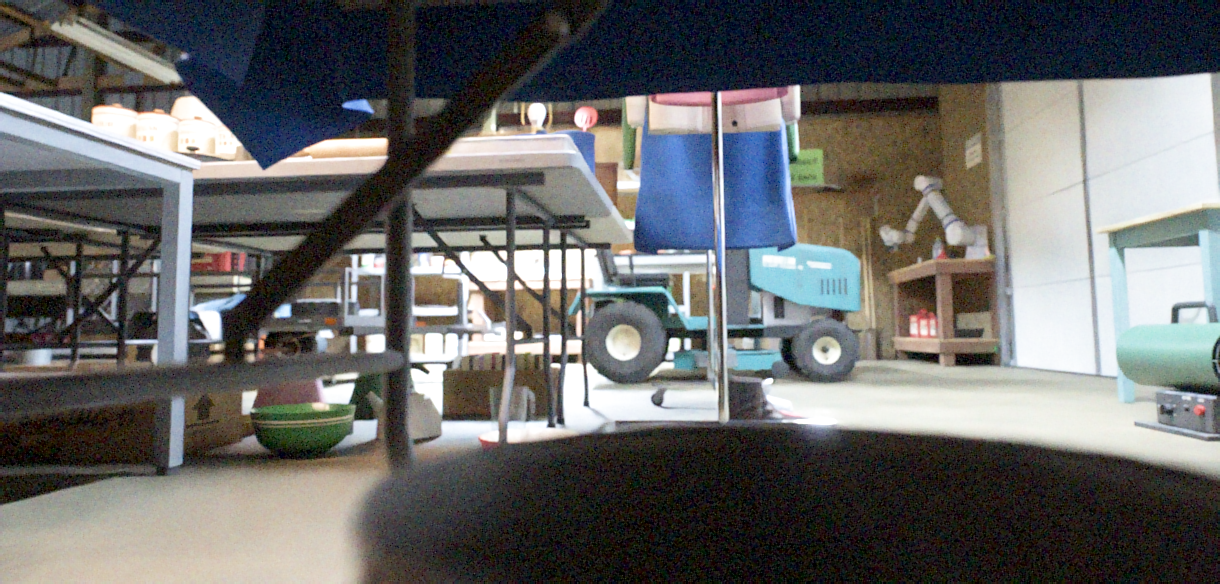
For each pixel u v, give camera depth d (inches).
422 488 9.26
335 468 69.19
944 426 93.43
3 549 43.84
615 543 12.12
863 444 12.43
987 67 31.53
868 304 291.42
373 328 186.11
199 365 15.54
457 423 102.78
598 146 313.40
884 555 12.01
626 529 12.24
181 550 43.19
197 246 127.28
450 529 9.74
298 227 100.28
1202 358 80.06
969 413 107.24
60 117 55.05
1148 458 9.24
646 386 167.70
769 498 12.71
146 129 98.03
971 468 11.35
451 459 10.18
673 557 12.45
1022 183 220.92
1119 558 9.38
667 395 143.51
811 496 12.58
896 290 289.76
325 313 182.29
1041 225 209.38
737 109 80.15
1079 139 187.90
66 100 344.59
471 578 10.06
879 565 12.03
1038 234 211.33
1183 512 8.53
